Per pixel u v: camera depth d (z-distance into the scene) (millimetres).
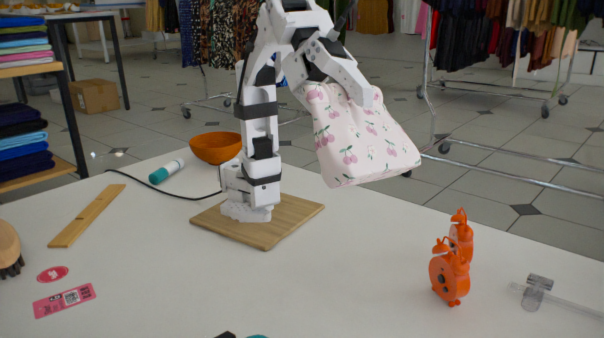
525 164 2630
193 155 1051
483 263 618
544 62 3403
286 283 587
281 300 556
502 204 2164
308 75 472
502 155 2776
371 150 423
